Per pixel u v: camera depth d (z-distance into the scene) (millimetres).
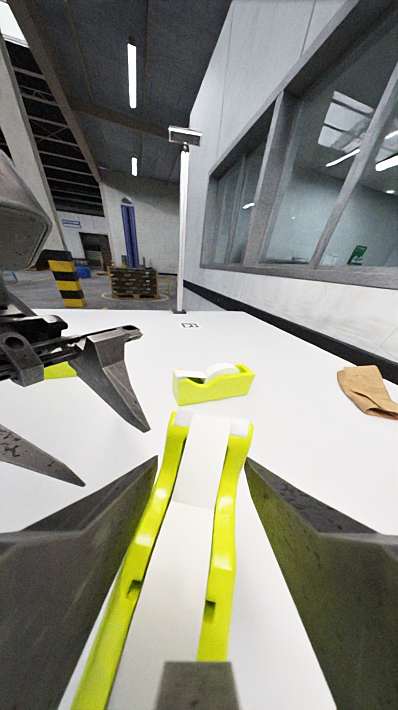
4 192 53
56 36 3395
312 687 102
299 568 53
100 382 122
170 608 54
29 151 2365
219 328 692
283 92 848
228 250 1706
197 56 3483
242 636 114
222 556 71
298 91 846
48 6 2989
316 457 231
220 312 942
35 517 158
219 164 1497
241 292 1377
